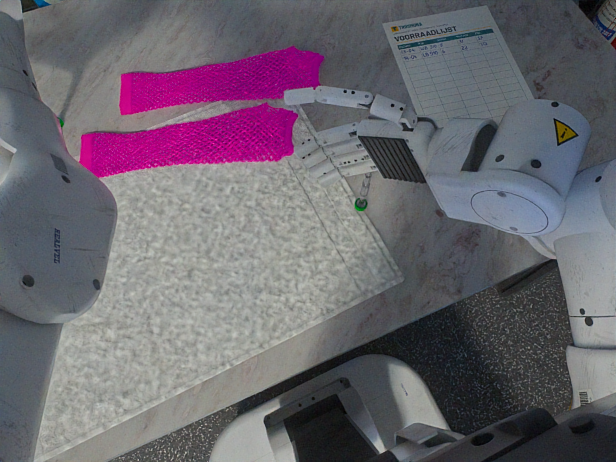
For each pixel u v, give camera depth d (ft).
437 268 2.216
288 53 2.676
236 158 2.419
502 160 1.242
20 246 0.869
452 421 4.337
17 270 0.839
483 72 2.666
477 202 1.323
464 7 2.861
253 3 2.860
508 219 1.319
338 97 1.439
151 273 2.182
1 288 0.823
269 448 3.115
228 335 2.075
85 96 2.582
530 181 1.172
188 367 2.021
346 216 2.302
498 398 4.418
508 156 1.237
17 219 0.894
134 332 2.077
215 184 2.365
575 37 2.776
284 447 2.742
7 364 0.805
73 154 2.440
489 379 4.484
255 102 2.561
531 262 2.232
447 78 2.647
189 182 2.368
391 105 1.417
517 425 0.407
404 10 2.848
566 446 0.348
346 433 2.276
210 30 2.774
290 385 4.447
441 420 3.196
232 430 3.157
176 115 2.539
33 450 0.804
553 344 4.616
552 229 1.254
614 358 1.202
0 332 0.827
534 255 2.245
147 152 2.414
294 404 3.714
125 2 2.854
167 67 2.665
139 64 2.671
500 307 4.754
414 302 2.152
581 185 1.295
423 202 2.349
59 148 1.220
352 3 2.867
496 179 1.206
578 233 1.321
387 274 2.190
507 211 1.285
